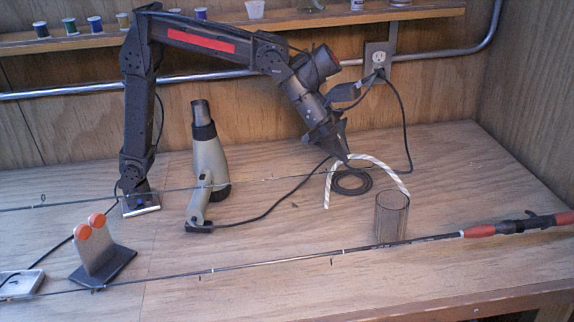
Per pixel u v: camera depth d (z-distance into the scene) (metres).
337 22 0.938
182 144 1.199
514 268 0.781
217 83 1.114
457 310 0.727
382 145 1.174
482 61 1.184
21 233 0.935
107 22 0.994
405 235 0.870
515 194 0.964
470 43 1.149
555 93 0.938
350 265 0.809
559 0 0.893
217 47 0.757
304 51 0.785
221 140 1.209
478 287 0.749
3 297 0.769
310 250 0.848
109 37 0.890
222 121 1.176
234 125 1.188
